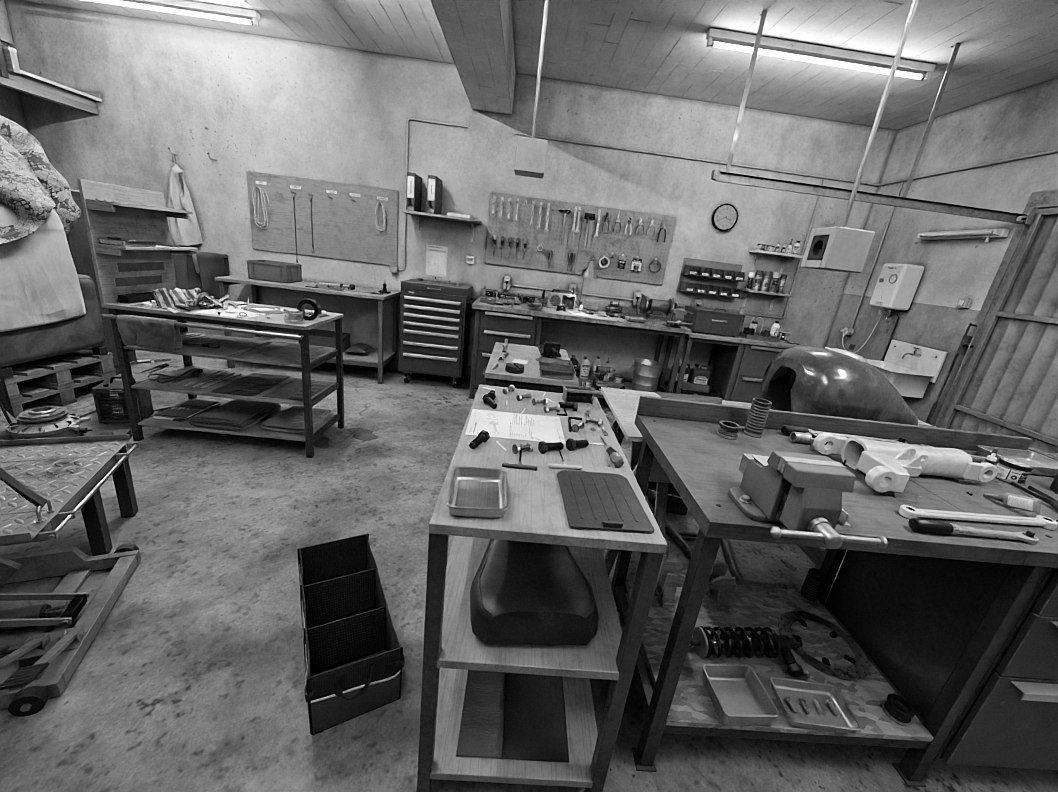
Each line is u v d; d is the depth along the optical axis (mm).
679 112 3896
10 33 3608
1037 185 2814
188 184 4002
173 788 1059
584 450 1224
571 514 897
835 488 823
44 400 2893
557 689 1297
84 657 1335
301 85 3773
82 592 1554
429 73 3764
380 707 1301
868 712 1264
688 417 1516
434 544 844
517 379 1955
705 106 3885
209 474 2355
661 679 1140
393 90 3799
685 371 4417
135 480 2223
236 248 4187
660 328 3815
